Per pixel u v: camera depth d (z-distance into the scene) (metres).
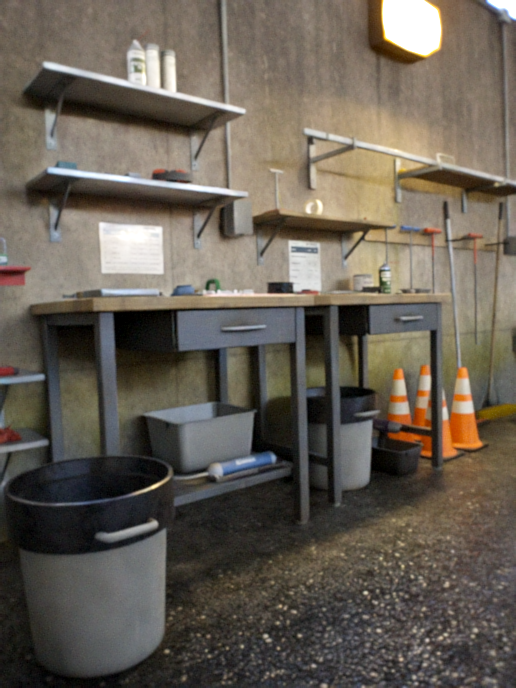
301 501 2.085
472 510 2.173
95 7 2.147
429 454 2.925
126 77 2.239
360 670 1.229
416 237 3.435
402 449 2.823
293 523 2.112
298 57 2.815
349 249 3.089
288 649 1.319
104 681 1.216
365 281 2.951
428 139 3.522
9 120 1.966
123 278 2.260
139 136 2.284
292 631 1.394
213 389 2.551
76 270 2.138
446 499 2.309
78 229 2.138
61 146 2.086
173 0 2.360
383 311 2.407
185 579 1.690
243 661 1.278
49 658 1.234
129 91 2.018
